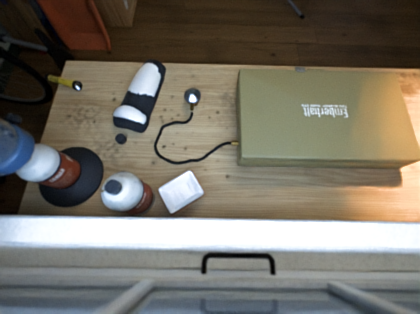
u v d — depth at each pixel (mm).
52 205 656
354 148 625
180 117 766
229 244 433
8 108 1783
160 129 738
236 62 1988
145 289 294
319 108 668
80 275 349
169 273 374
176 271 393
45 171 530
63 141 728
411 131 647
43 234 434
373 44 2092
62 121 753
